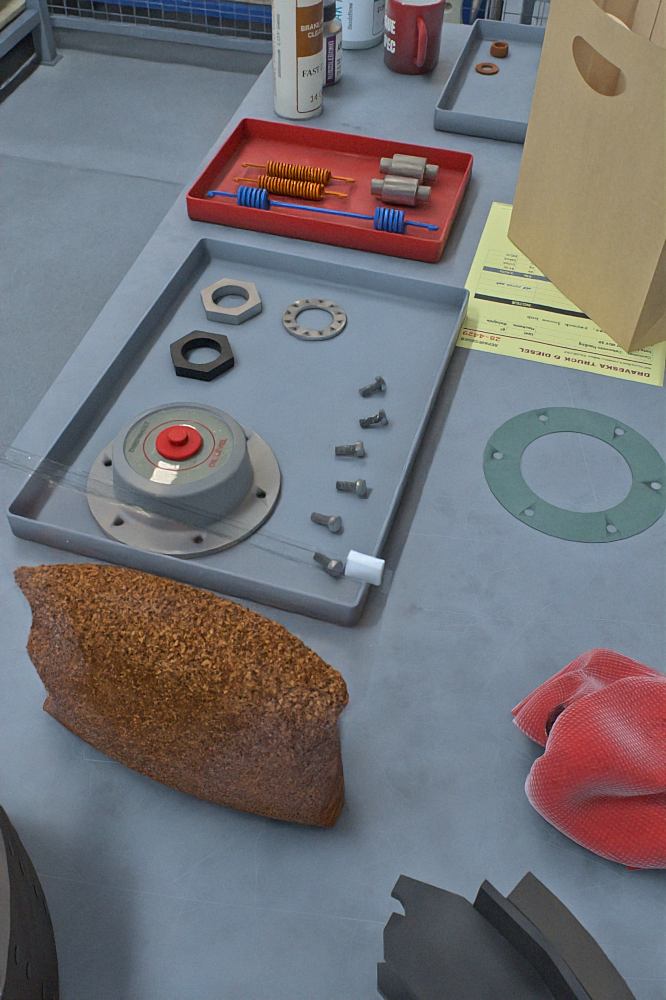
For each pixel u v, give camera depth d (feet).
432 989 1.584
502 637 2.425
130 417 2.922
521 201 3.451
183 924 1.952
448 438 2.897
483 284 3.415
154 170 9.406
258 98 4.323
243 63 10.993
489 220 3.690
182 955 1.913
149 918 1.959
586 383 3.073
